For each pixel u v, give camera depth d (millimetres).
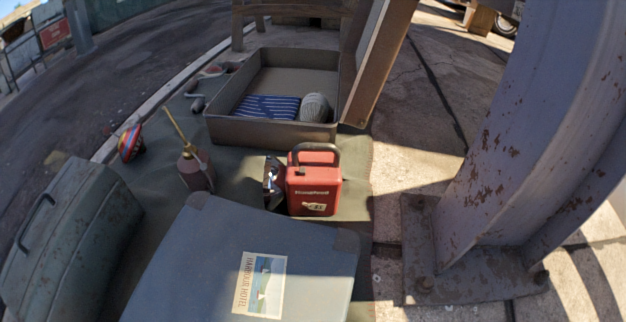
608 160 197
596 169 226
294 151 432
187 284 259
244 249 306
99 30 2551
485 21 2150
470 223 321
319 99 696
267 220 342
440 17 2863
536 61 188
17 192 435
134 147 556
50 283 188
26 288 143
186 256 288
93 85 1053
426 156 670
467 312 349
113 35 2234
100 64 1349
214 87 922
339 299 262
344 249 312
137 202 450
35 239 211
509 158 246
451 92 997
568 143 227
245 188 545
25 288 142
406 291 378
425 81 1054
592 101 174
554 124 165
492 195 275
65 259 234
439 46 1575
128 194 419
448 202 416
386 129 755
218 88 914
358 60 847
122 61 1308
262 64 1035
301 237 324
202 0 3529
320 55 985
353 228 479
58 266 215
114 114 799
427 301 360
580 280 326
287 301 258
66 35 1941
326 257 304
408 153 677
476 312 346
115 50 1590
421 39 1654
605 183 200
